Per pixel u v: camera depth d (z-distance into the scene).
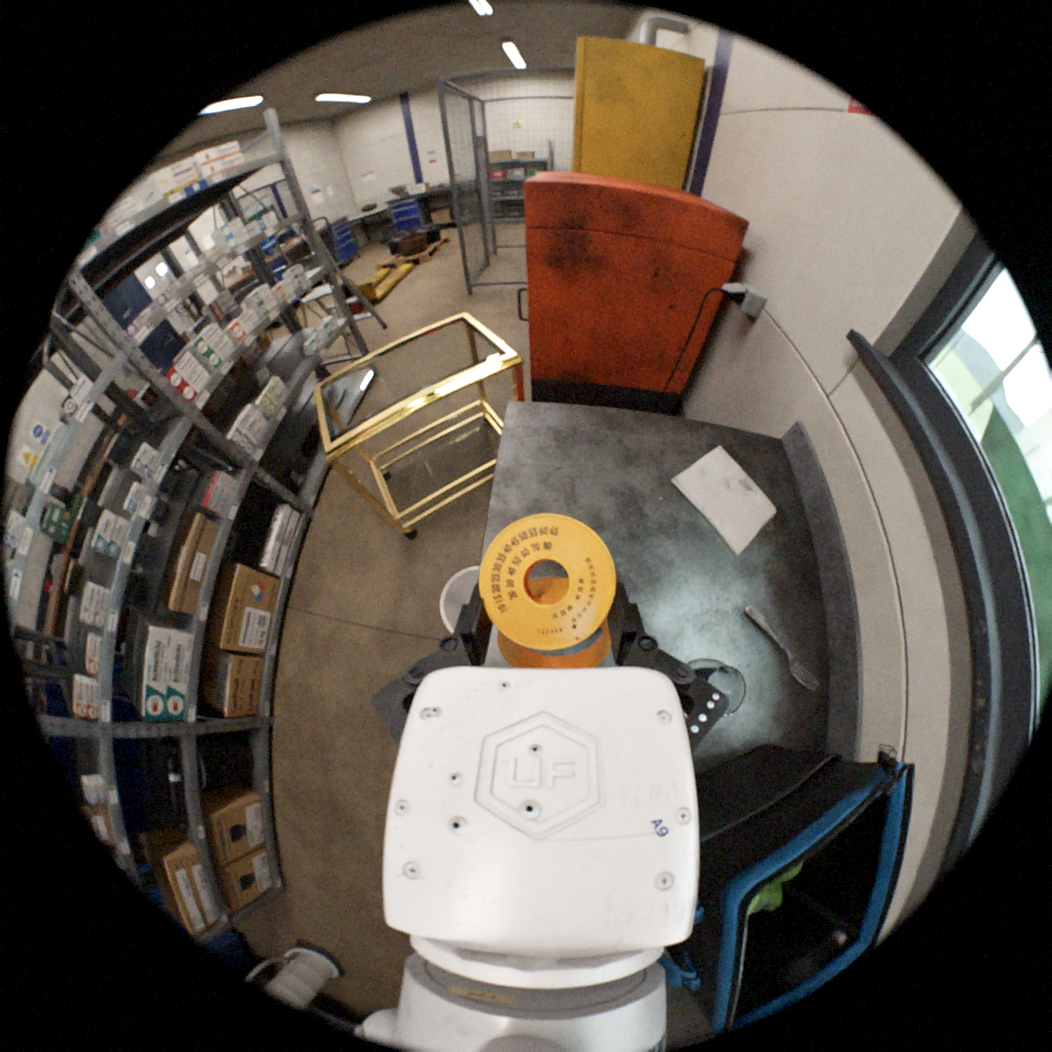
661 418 0.544
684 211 0.434
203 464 0.971
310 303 2.851
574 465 0.499
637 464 0.500
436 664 0.130
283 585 1.234
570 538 0.161
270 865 0.569
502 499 0.475
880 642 0.262
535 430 0.529
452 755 0.077
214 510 0.812
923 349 0.171
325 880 0.655
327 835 0.796
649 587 0.418
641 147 0.555
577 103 0.399
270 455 1.572
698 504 0.463
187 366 0.539
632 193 0.421
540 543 0.163
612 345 0.894
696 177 0.594
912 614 0.211
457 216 1.630
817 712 0.319
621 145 0.564
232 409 1.148
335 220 2.571
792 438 0.495
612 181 0.488
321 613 1.265
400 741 0.097
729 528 0.446
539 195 0.456
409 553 1.389
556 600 0.178
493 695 0.096
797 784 0.175
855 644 0.300
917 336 0.172
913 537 0.224
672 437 0.525
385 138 2.054
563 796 0.065
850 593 0.331
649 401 1.112
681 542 0.444
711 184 0.532
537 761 0.075
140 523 0.449
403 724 0.104
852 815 0.083
